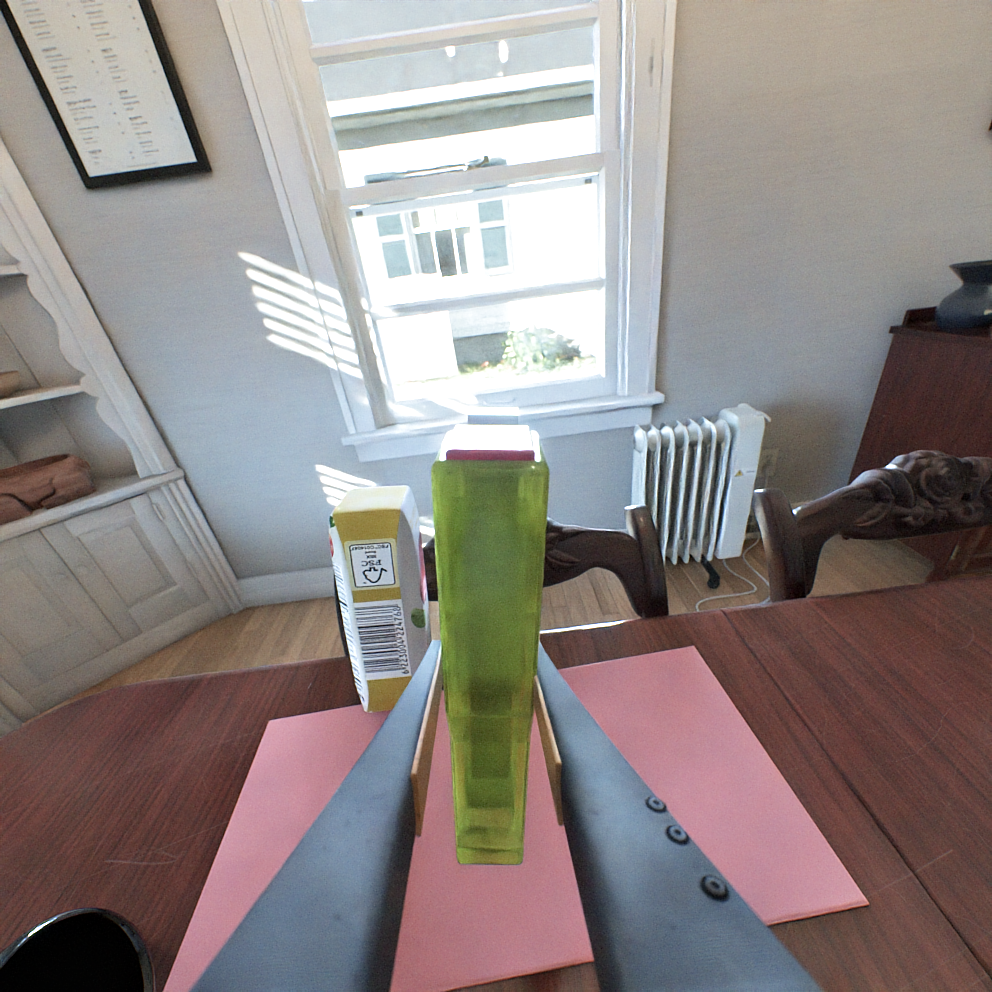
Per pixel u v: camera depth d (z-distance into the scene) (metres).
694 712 0.362
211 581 1.693
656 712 0.366
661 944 0.054
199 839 0.324
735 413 1.330
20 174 1.098
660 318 1.353
